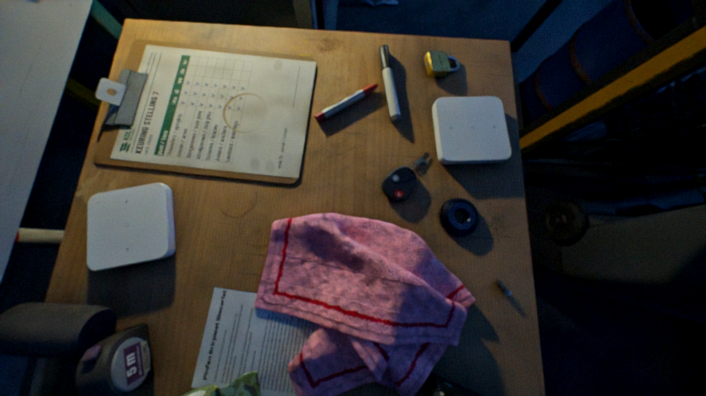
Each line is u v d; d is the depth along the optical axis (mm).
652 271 858
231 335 347
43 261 1219
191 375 337
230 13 929
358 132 415
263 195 390
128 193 366
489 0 1594
